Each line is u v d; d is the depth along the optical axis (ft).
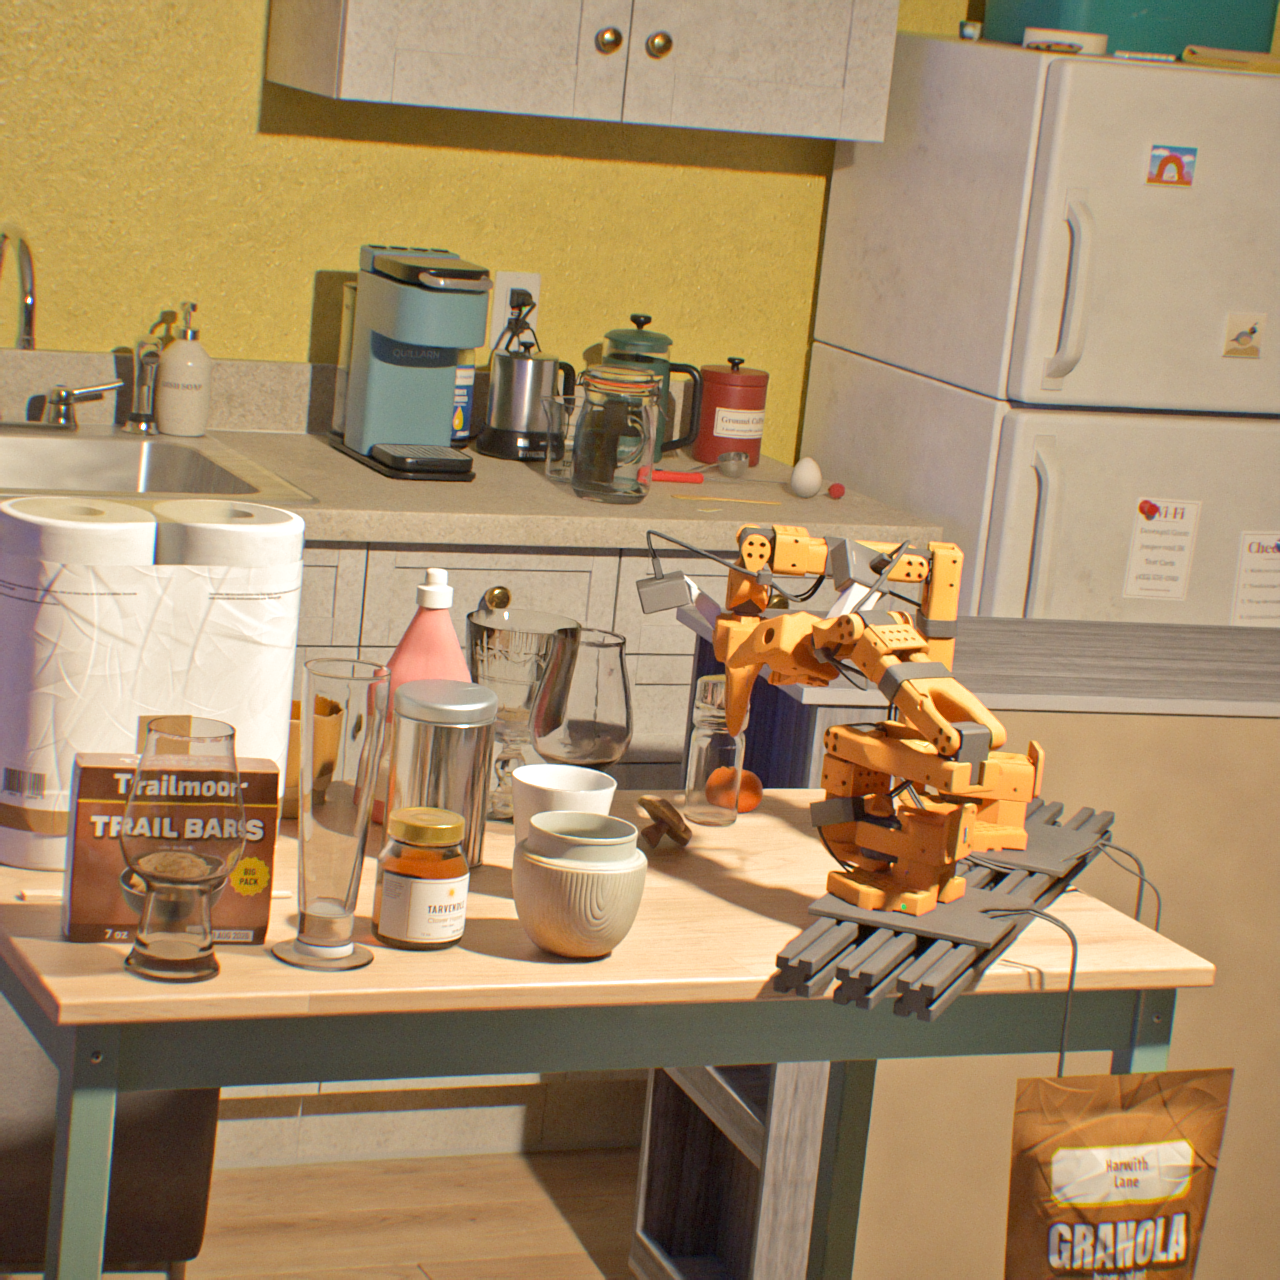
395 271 15.000
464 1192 14.997
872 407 16.347
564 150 16.374
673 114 15.410
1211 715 12.683
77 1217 8.116
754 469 16.446
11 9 15.206
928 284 15.863
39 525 8.737
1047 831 9.922
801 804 10.436
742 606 9.591
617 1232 14.722
